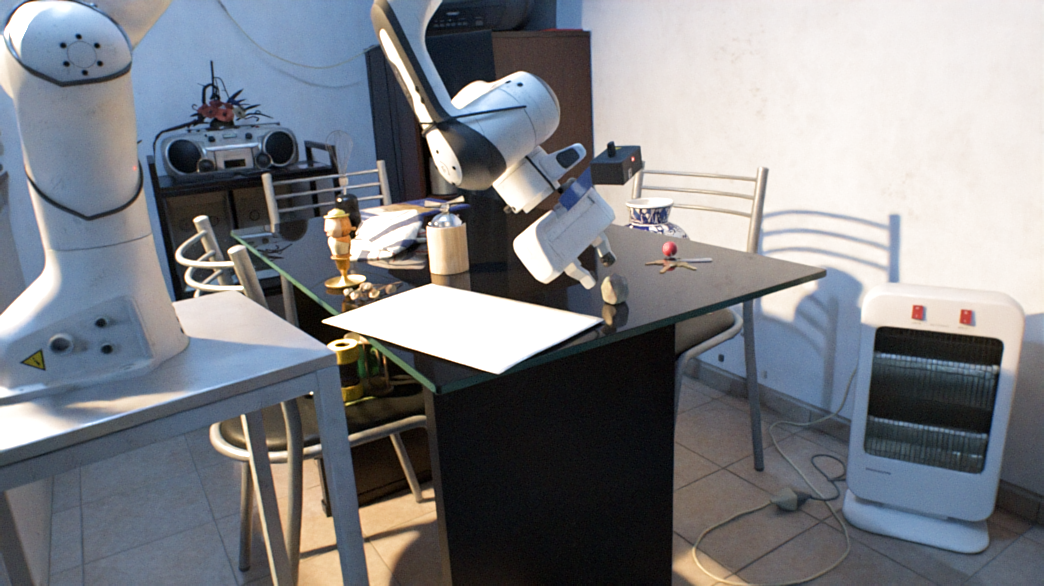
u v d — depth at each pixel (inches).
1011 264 60.90
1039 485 62.39
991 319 55.54
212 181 89.07
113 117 27.49
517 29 99.42
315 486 76.92
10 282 82.10
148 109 99.70
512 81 34.37
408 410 53.79
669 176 95.11
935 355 60.13
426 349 33.84
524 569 45.96
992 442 57.96
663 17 90.15
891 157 68.29
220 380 28.59
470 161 32.64
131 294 29.66
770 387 87.34
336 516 33.21
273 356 30.91
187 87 101.78
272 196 83.82
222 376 29.00
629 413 48.09
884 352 62.31
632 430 48.62
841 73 70.96
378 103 113.24
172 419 27.21
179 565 64.75
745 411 87.87
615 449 48.12
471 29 98.44
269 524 45.64
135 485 78.93
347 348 53.88
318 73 111.39
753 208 64.80
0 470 23.82
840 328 77.09
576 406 45.29
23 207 94.12
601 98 103.91
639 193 75.53
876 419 63.23
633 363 47.24
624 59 97.98
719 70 84.20
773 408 87.29
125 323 29.71
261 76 106.92
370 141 118.42
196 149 92.91
